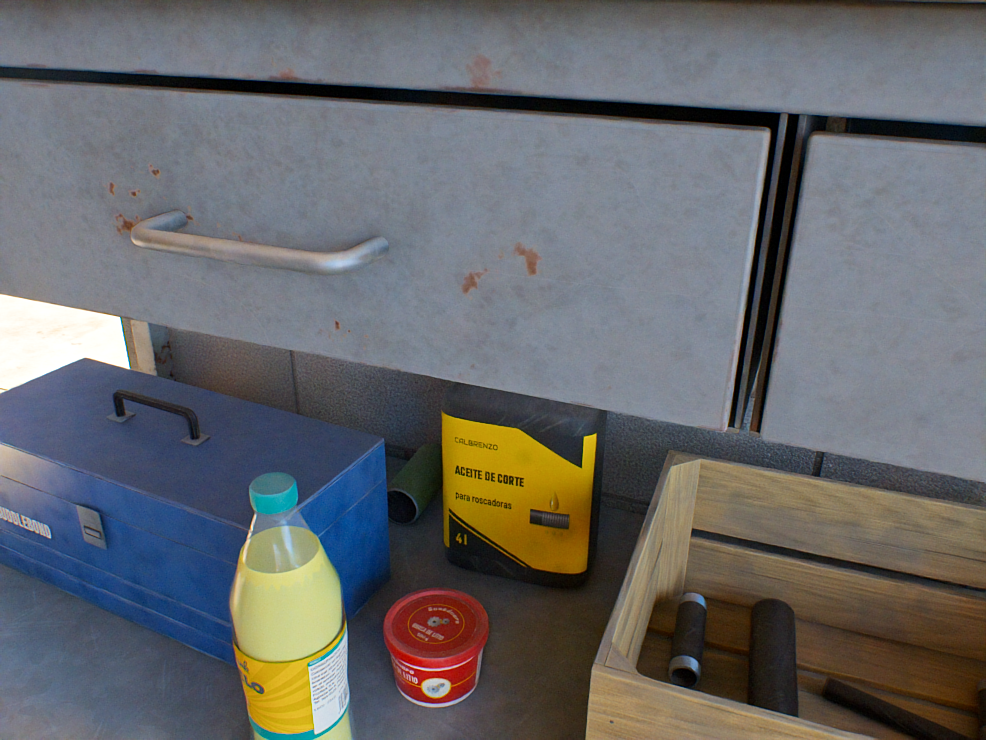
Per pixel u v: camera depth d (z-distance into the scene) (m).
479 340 0.393
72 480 0.902
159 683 0.877
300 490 0.856
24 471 0.940
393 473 1.262
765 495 0.914
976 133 0.686
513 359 0.390
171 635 0.932
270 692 0.661
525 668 0.904
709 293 0.342
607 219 0.346
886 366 0.326
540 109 0.818
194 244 0.384
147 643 0.930
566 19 0.325
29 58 0.436
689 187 0.328
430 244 0.383
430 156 0.366
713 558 0.969
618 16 0.318
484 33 0.340
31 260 0.489
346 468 0.897
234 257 0.377
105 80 0.580
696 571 0.984
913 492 1.030
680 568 0.983
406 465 1.181
